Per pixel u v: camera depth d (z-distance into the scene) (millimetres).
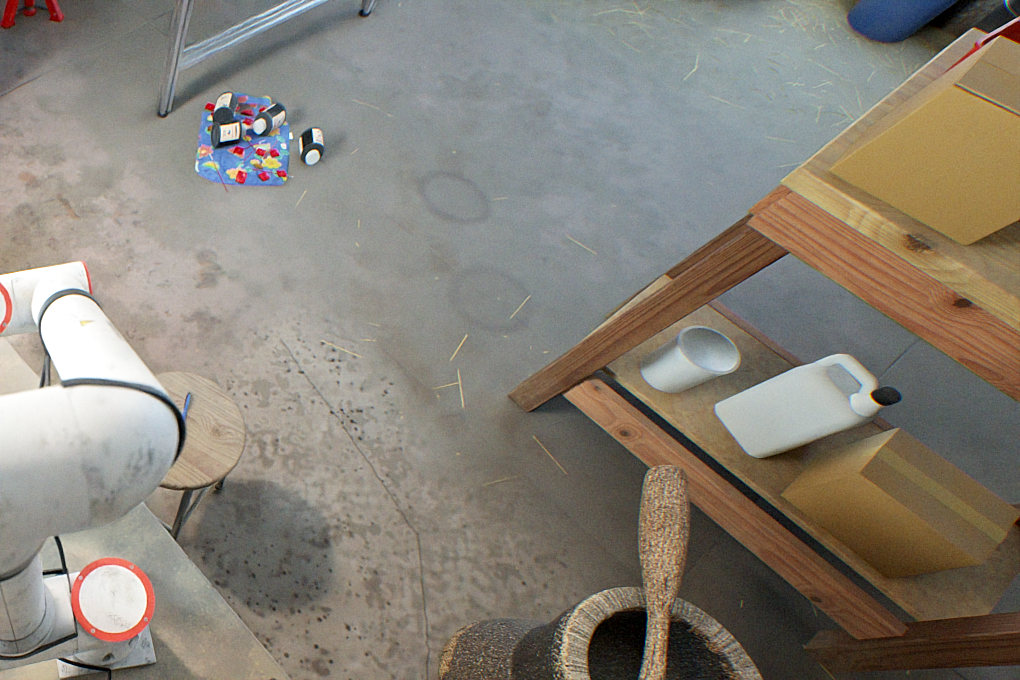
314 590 1695
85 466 388
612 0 2675
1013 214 992
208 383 1397
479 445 1861
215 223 2205
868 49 2540
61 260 2146
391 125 2389
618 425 1712
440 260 2133
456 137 2362
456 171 2294
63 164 2322
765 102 2424
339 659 1624
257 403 1922
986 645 1315
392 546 1742
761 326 2018
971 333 1074
